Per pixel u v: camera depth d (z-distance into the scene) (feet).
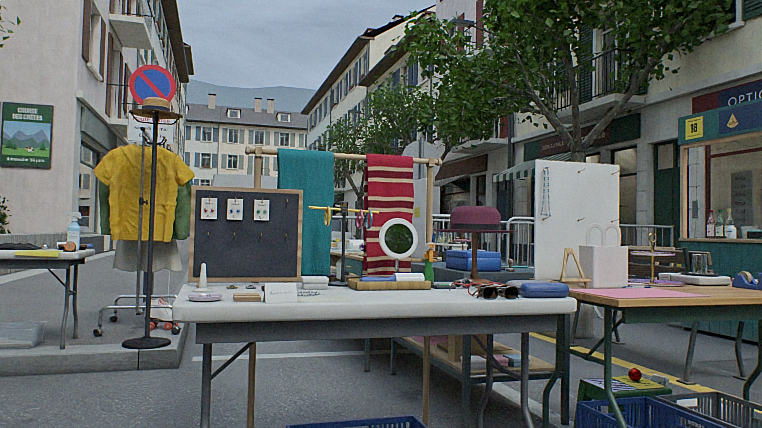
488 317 5.479
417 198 11.131
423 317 5.285
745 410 7.710
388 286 6.074
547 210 7.340
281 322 4.903
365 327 5.120
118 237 13.081
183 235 14.243
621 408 7.860
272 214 6.386
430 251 6.696
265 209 6.335
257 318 4.714
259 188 6.363
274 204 6.396
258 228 6.337
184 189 14.321
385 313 5.038
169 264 14.550
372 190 7.220
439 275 9.119
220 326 4.755
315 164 7.021
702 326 17.342
